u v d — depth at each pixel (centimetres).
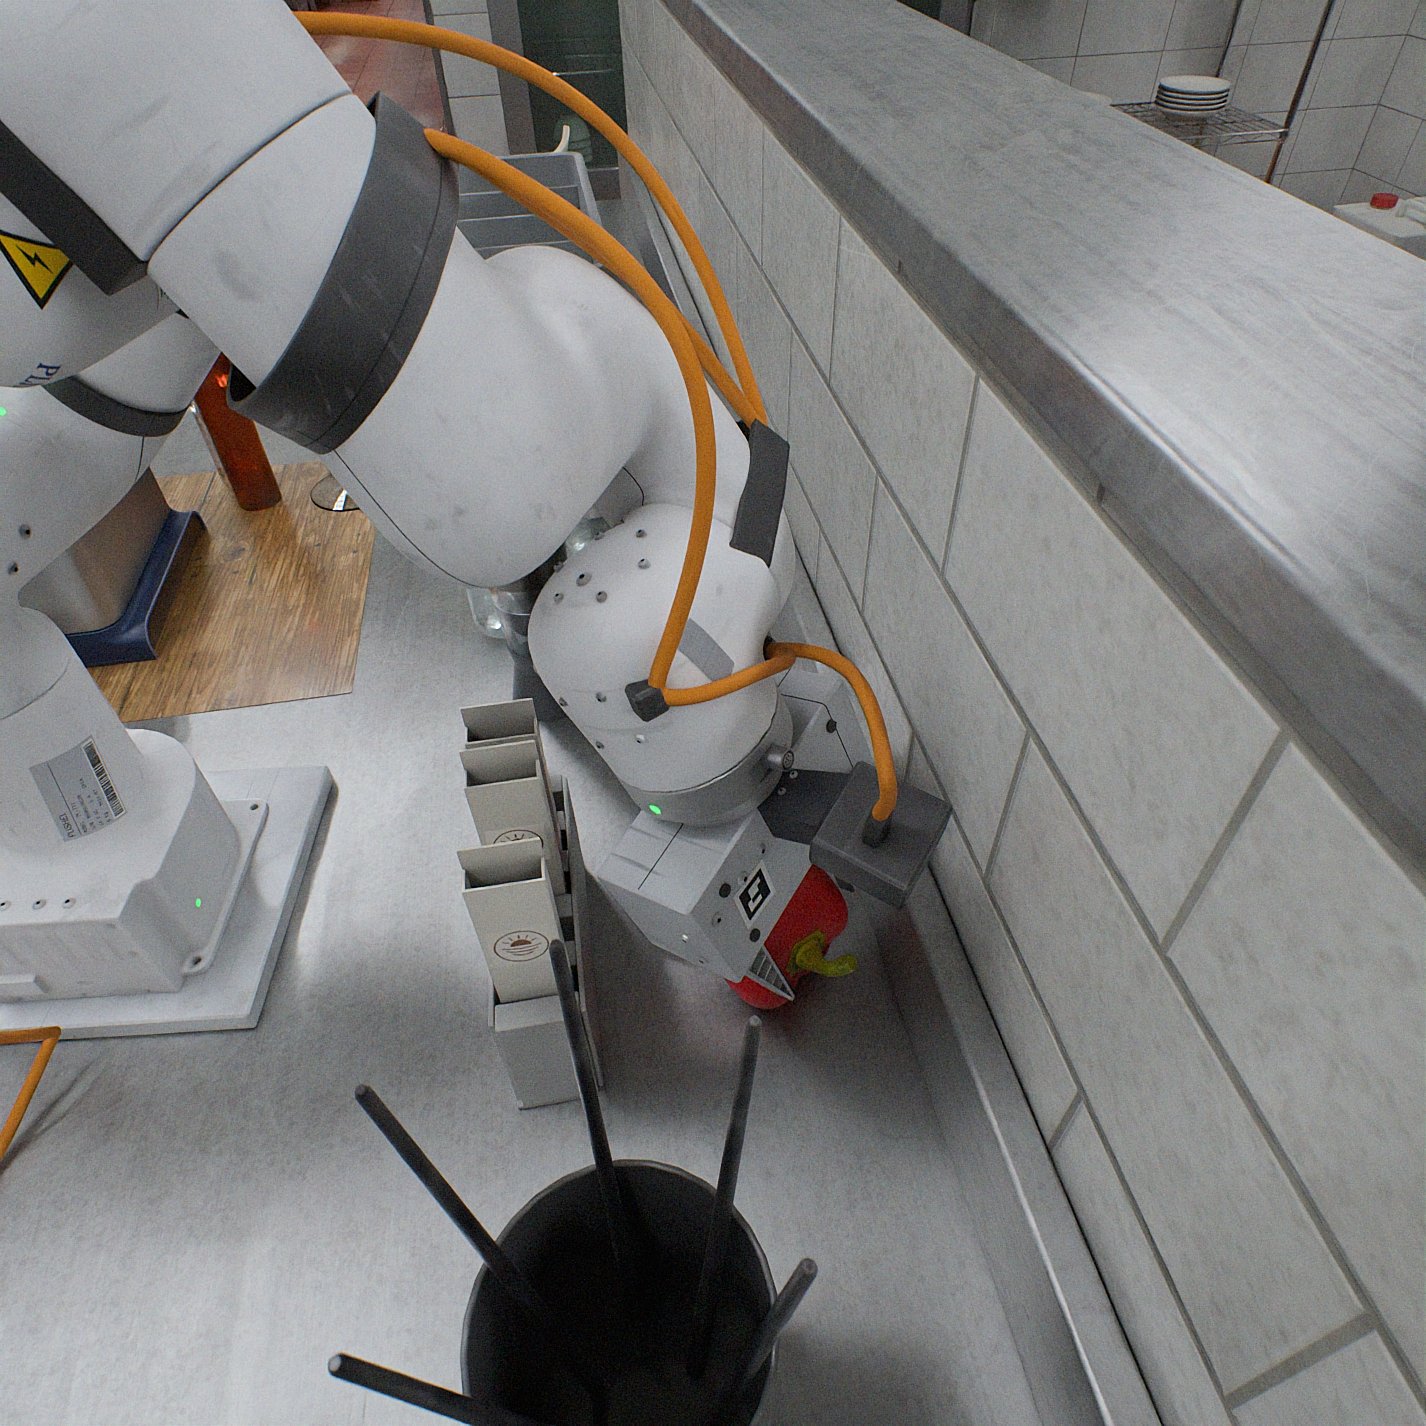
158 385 44.6
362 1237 45.4
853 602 59.2
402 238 26.1
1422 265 31.6
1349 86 328.9
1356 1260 22.8
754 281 75.1
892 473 48.5
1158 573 27.0
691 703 32.9
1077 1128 37.3
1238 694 24.3
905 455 46.3
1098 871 32.8
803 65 56.7
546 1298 37.1
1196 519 22.6
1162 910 29.2
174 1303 43.6
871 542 53.7
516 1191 46.8
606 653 32.4
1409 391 25.2
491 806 43.8
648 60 119.2
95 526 72.8
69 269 27.6
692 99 91.7
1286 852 23.3
